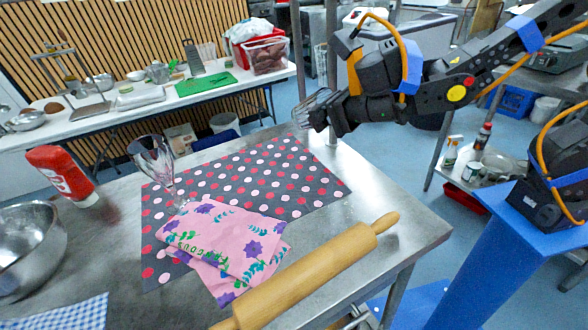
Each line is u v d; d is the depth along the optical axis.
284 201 0.589
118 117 1.452
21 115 1.450
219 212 0.547
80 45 1.813
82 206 0.631
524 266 0.552
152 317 0.414
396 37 0.328
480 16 2.507
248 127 2.716
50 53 1.308
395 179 1.892
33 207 0.523
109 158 2.135
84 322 0.414
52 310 0.434
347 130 0.449
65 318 0.420
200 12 2.051
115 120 1.453
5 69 1.704
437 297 1.214
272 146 0.775
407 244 0.476
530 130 2.222
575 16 0.299
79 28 1.765
